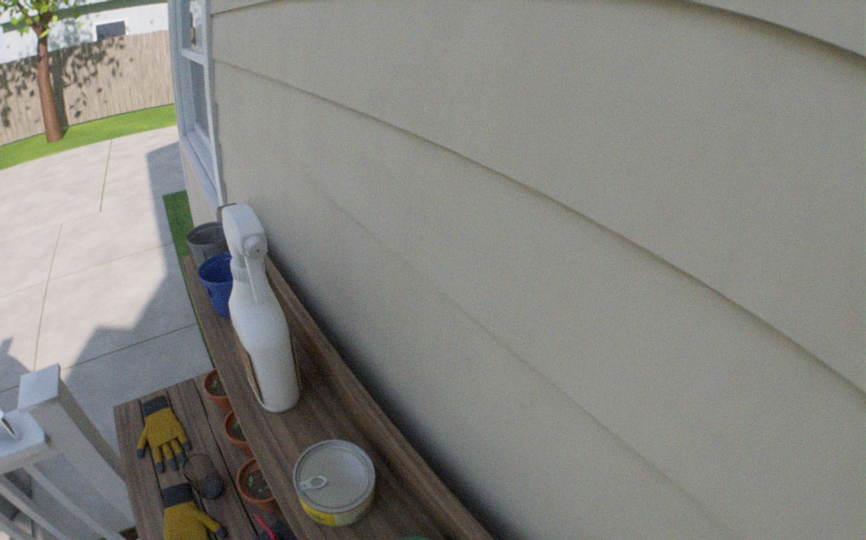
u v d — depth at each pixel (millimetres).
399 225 348
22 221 2992
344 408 486
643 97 157
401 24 272
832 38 82
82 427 711
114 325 2102
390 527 369
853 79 84
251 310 401
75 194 3585
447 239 302
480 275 282
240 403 474
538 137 209
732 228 140
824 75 93
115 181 3930
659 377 188
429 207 310
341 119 389
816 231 111
